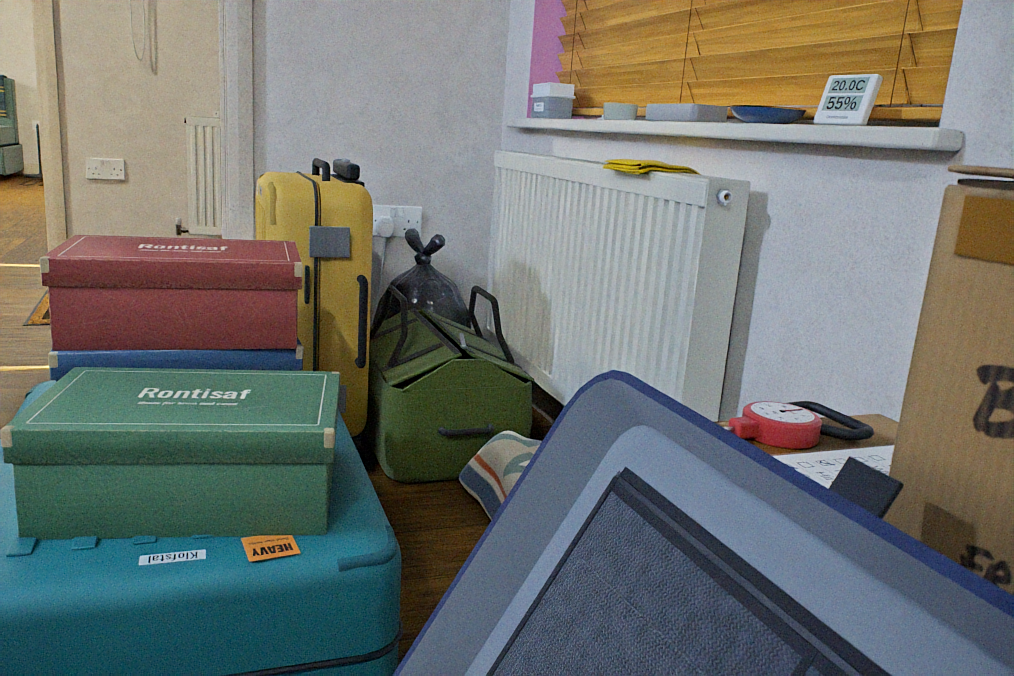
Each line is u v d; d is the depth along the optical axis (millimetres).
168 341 1075
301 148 2203
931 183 970
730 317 1284
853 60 1193
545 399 2059
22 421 806
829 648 434
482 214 2417
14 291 2999
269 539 852
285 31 2119
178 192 3558
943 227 437
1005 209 399
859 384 1083
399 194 2321
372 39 2194
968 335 421
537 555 670
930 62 1071
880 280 1046
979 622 366
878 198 1047
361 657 854
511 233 1997
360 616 845
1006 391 400
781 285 1227
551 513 669
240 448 826
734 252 1257
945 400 436
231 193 2162
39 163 7357
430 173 2336
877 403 1055
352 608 840
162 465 823
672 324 1310
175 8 3381
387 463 1609
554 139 2018
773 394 1249
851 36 1201
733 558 513
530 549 670
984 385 412
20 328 2527
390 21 2198
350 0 2152
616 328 1488
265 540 850
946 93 948
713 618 503
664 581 549
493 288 2128
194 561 802
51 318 1029
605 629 562
